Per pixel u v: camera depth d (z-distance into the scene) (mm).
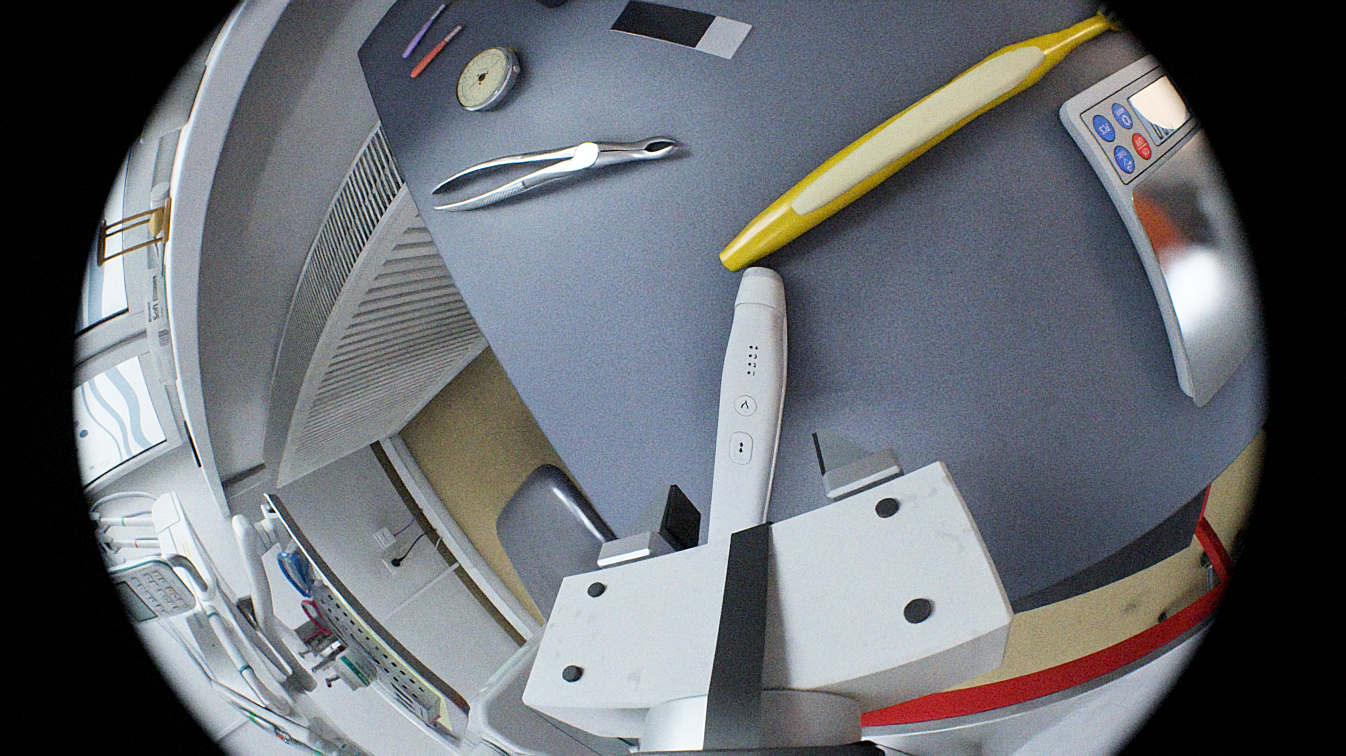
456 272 276
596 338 247
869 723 281
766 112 174
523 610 1743
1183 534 369
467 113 234
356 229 422
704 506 255
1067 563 170
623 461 267
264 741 516
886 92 148
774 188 186
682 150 195
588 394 261
